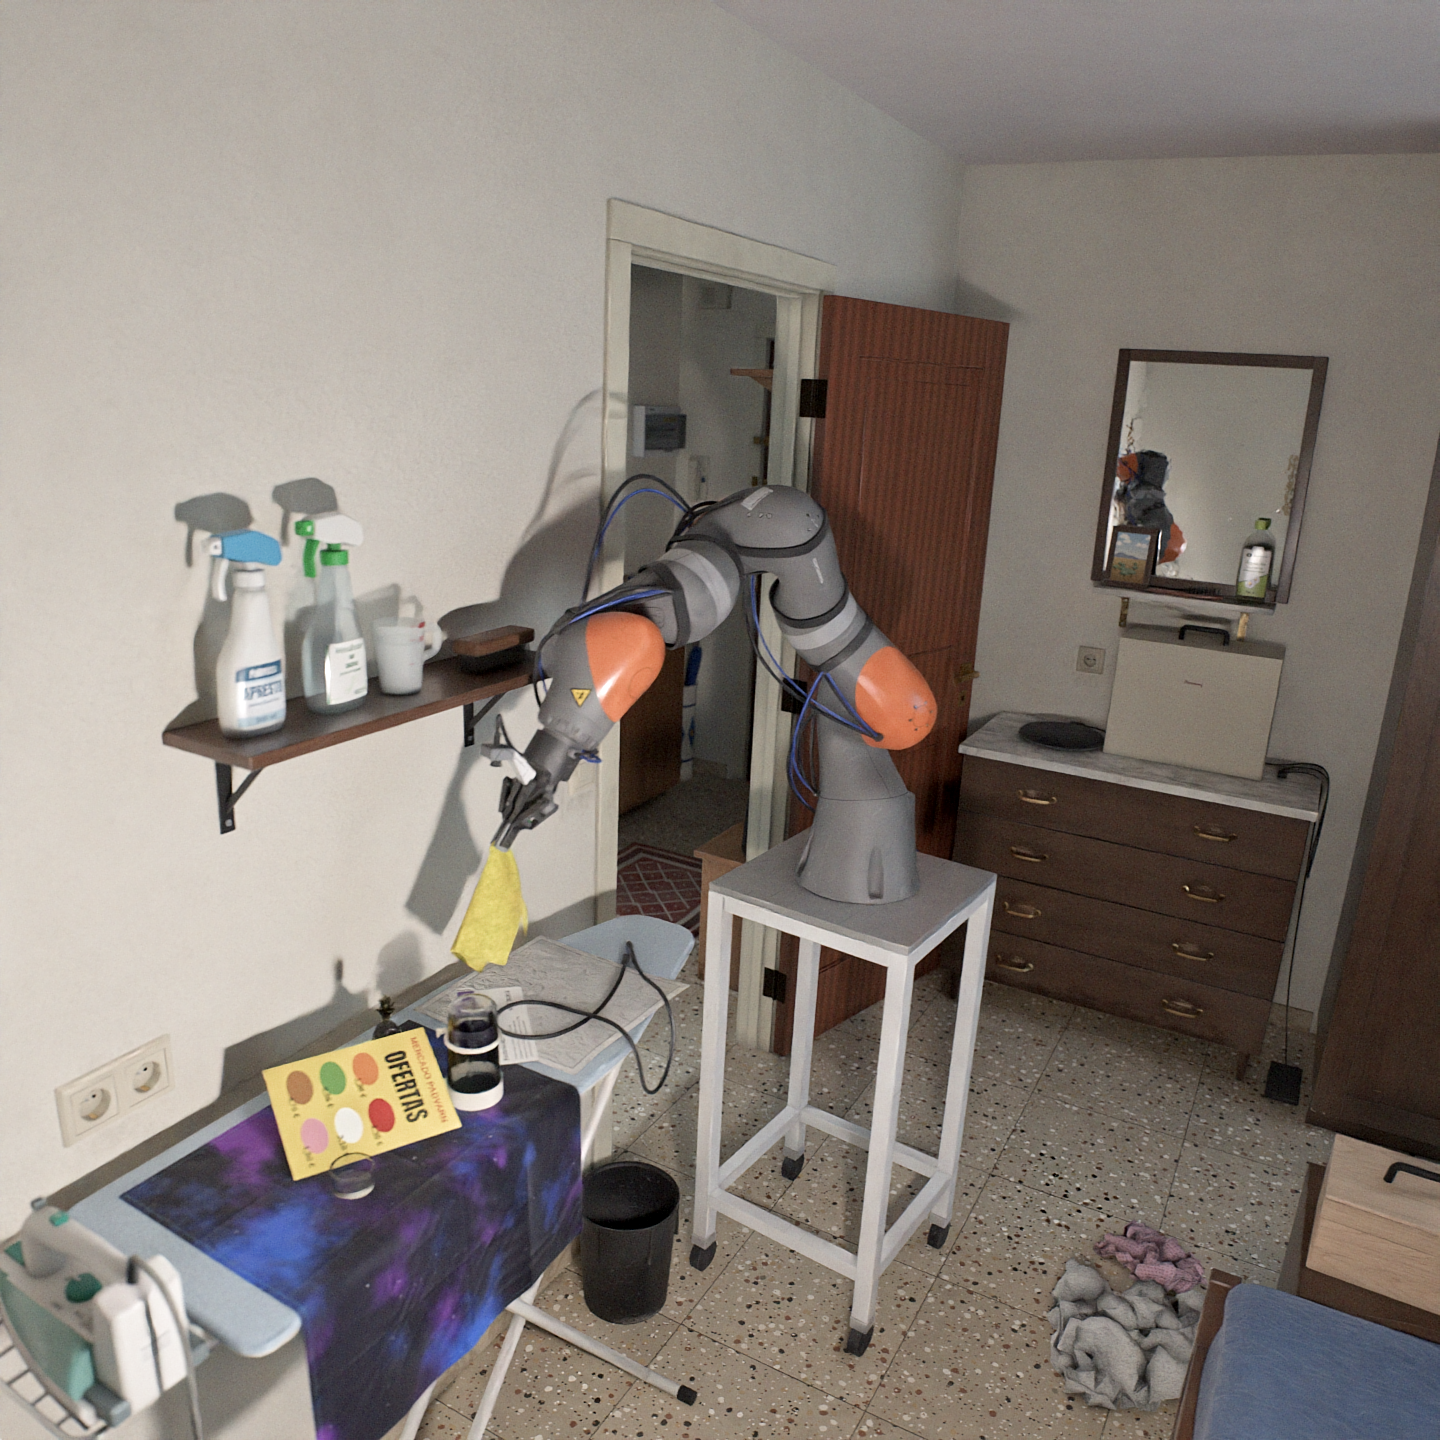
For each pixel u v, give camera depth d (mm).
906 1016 1959
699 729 5484
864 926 1975
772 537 1755
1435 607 2481
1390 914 2674
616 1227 2350
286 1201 1269
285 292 1356
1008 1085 3075
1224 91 2389
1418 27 1895
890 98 2635
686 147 2048
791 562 1779
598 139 1824
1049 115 2699
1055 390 3358
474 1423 1652
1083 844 3150
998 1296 2324
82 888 1257
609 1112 2408
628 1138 2787
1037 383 3379
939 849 3523
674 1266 2374
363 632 1571
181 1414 1506
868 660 1930
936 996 3531
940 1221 2426
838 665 1929
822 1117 2570
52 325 1116
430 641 1693
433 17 1473
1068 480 3398
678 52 1972
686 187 2071
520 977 1794
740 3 2032
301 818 1530
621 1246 2142
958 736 3449
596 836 2186
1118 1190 2663
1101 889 3152
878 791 2056
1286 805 2862
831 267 2635
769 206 2353
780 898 2071
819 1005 3232
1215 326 3104
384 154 1448
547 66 1685
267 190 1306
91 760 1242
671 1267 2371
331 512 1384
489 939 1557
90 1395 972
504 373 1730
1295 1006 3400
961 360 3018
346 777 1590
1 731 1145
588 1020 1673
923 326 2865
